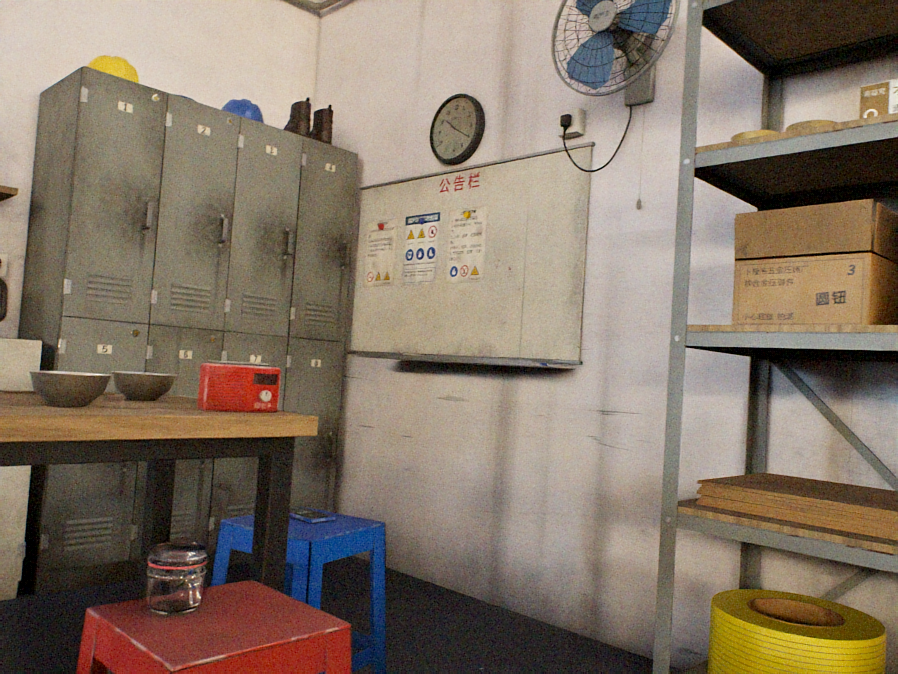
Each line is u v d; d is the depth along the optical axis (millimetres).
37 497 2564
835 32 1929
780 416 2086
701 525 1692
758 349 2125
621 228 2490
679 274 1774
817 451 2012
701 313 2271
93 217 2606
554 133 2717
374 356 2944
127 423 1219
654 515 2327
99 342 2627
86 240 2591
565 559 2542
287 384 3179
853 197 1982
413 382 3133
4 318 2594
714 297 2247
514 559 2693
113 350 2661
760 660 1621
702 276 2278
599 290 2531
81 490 2591
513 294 2774
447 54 3144
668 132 2397
